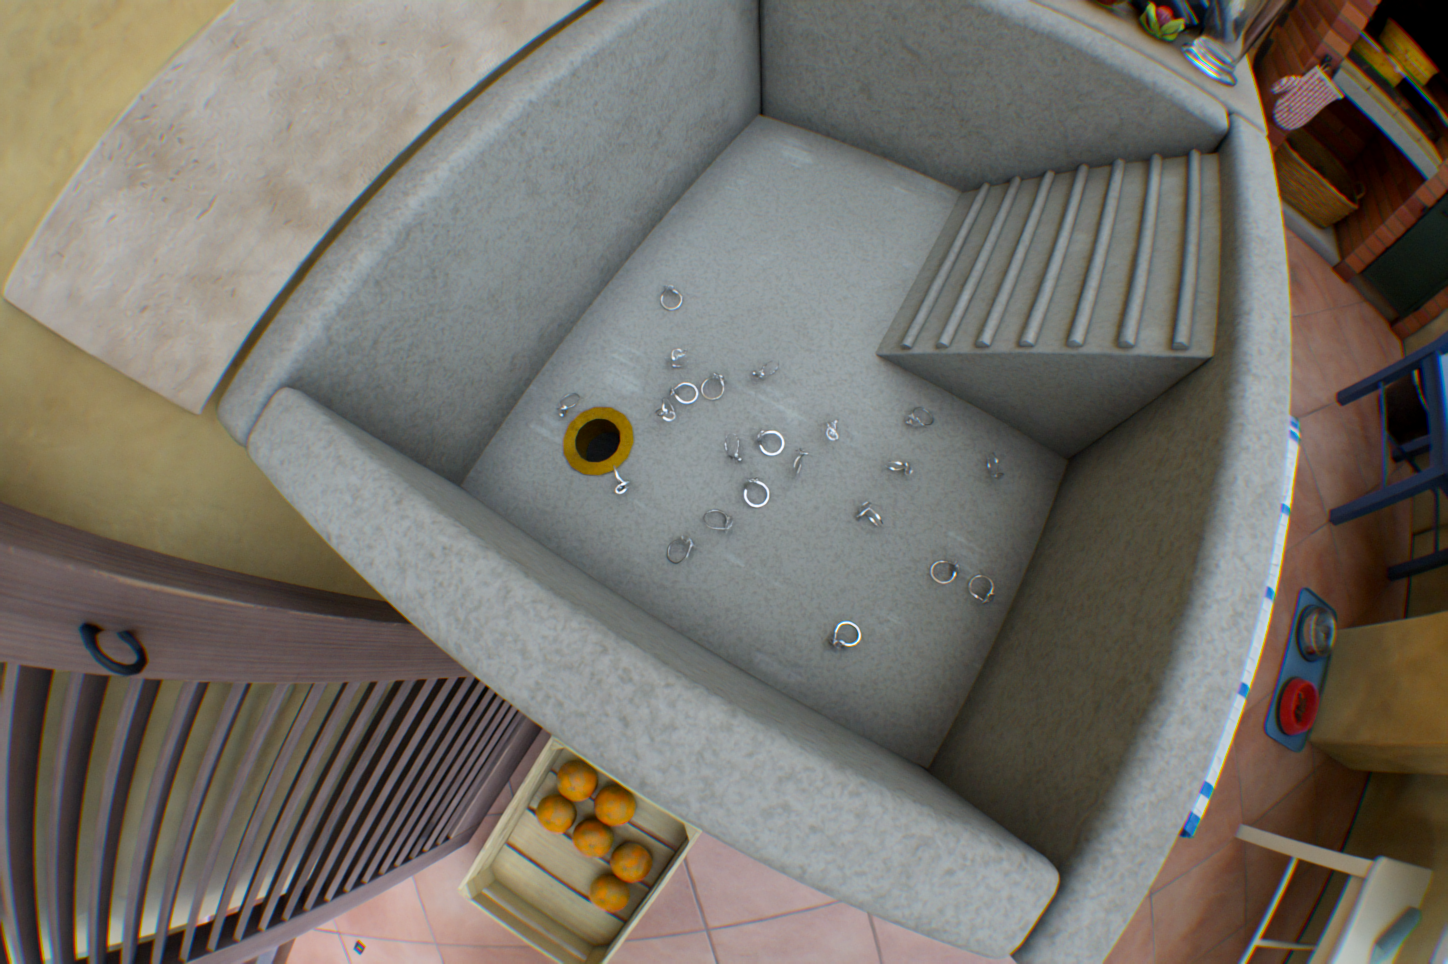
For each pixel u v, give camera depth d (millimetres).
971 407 462
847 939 822
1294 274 1203
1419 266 847
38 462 151
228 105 169
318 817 547
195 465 270
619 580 436
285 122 206
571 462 466
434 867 890
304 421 238
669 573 435
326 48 198
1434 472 595
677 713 190
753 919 847
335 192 264
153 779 200
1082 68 330
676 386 482
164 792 214
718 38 431
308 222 258
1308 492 998
